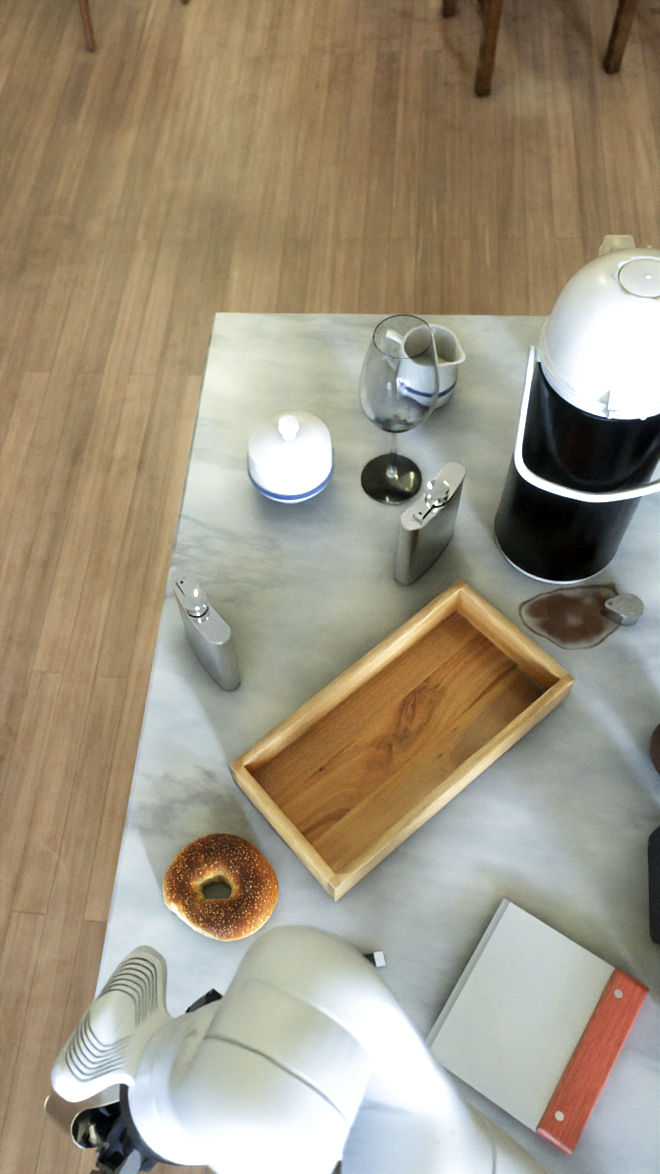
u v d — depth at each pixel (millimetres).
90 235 2471
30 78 2849
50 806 1720
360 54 2716
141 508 2023
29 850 1684
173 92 2732
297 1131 366
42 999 1558
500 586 1028
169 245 2417
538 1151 771
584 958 828
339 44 2751
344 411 1172
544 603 1011
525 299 2186
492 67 2492
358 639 1017
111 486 2061
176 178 2543
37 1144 1455
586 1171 761
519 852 889
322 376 1204
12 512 2058
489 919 863
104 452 2110
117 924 900
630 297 737
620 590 1009
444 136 2499
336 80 2670
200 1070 388
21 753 1778
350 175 2467
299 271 2317
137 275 2377
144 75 2789
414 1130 407
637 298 735
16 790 1743
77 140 2675
